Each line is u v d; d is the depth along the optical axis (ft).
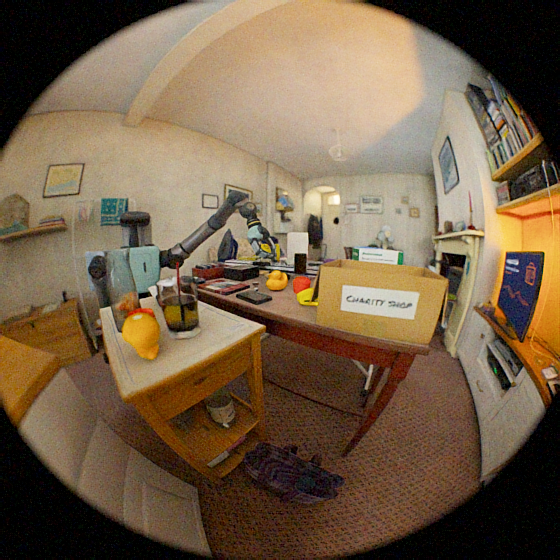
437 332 3.924
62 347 2.189
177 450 0.696
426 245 9.364
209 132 6.109
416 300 0.912
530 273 0.755
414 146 5.523
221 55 1.731
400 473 0.893
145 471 0.464
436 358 3.326
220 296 2.028
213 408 1.278
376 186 10.505
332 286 1.223
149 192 5.100
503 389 0.816
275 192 10.934
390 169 9.076
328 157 9.023
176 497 0.472
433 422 1.572
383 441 1.604
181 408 0.799
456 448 0.773
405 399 2.371
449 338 3.594
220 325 1.301
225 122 5.473
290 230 12.387
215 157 7.045
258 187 9.919
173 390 0.765
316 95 3.745
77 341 2.632
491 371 1.364
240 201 2.210
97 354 3.148
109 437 0.413
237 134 6.607
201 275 2.752
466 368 2.236
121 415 1.736
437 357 3.353
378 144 6.430
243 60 2.072
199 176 6.674
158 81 1.863
